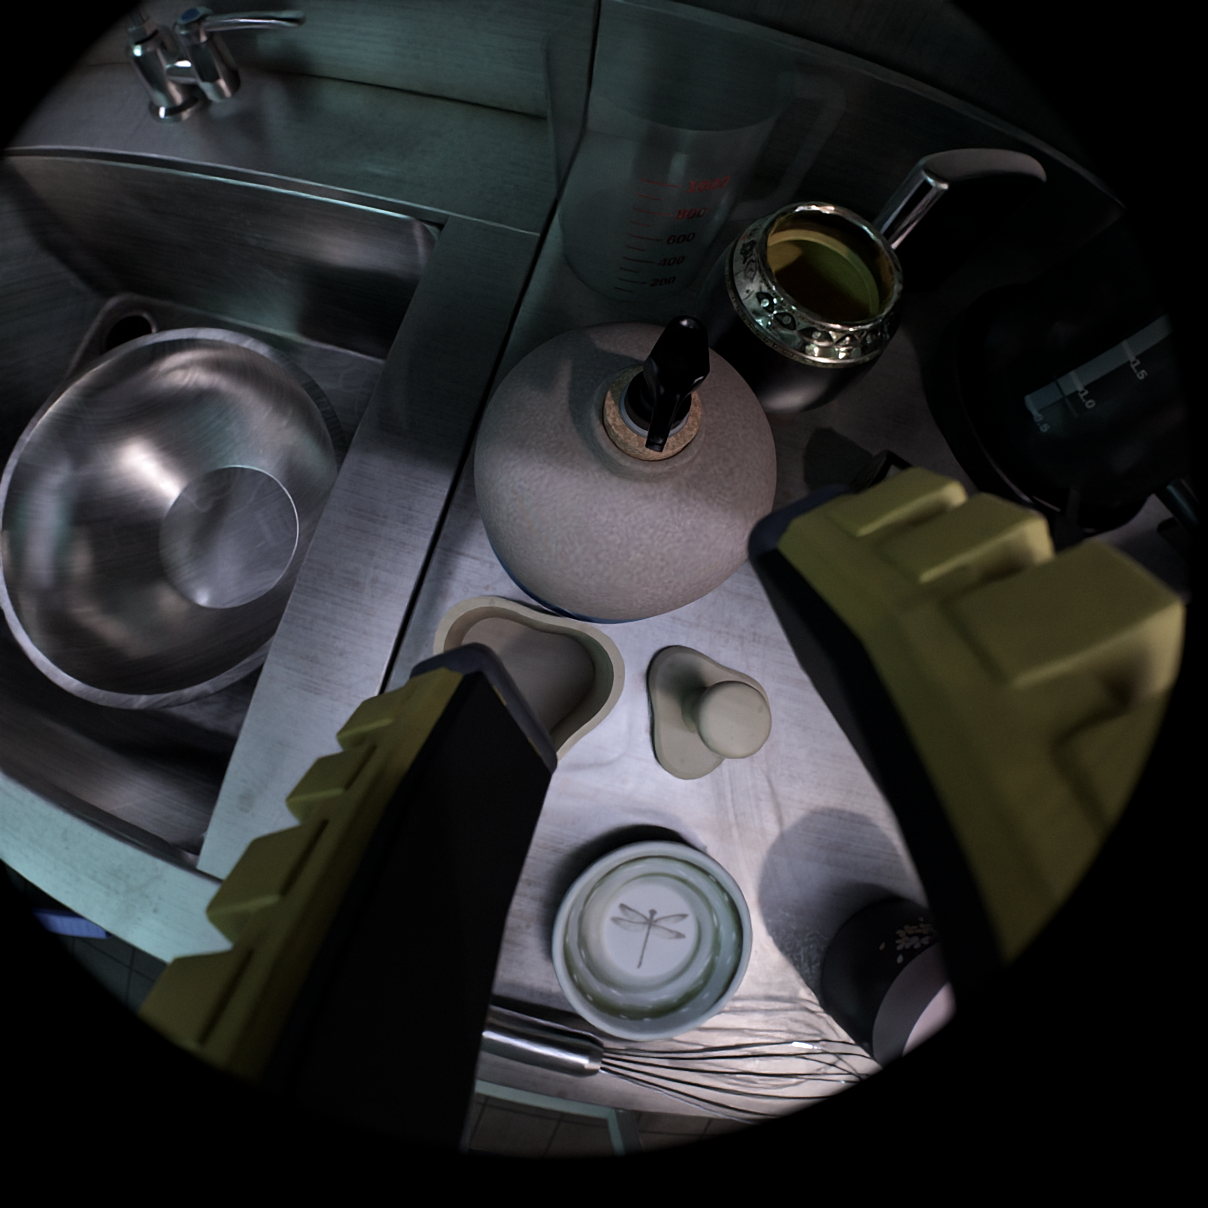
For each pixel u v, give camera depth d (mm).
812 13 287
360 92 400
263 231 445
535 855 275
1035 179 249
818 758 292
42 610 439
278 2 343
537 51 346
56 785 286
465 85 385
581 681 294
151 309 624
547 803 282
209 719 513
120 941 936
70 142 385
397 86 399
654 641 305
